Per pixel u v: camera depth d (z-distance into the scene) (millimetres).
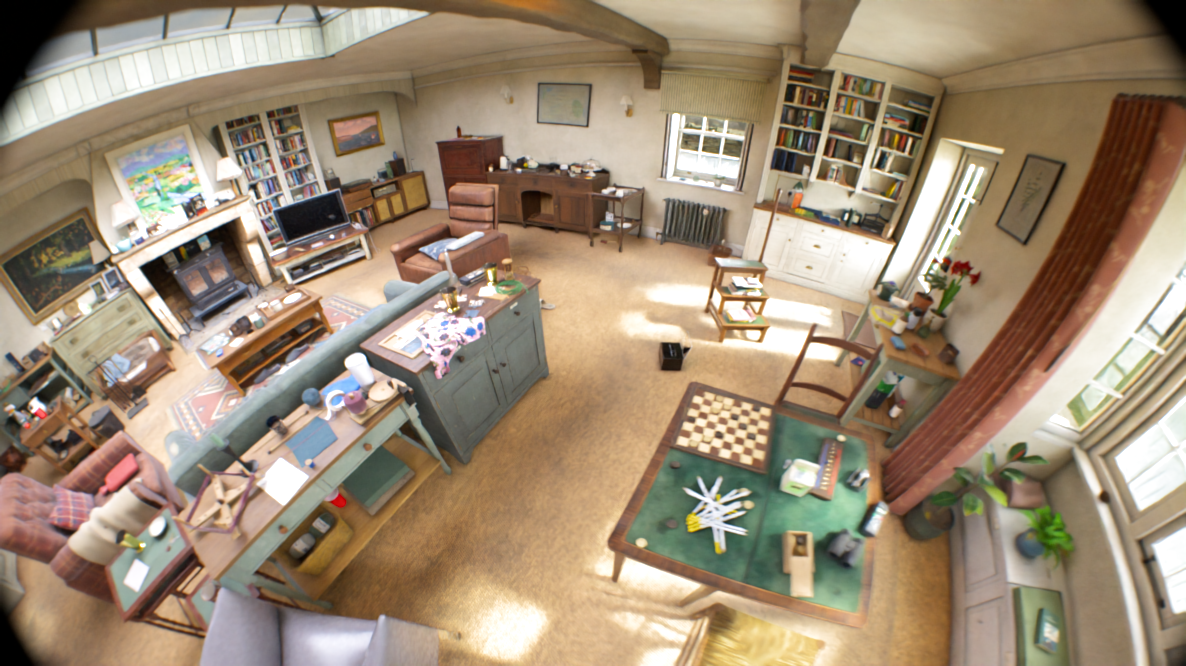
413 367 1420
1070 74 621
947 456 1329
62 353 1432
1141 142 340
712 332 3057
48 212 1121
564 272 3853
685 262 4154
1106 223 558
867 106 2587
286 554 1180
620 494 1874
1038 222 1048
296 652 743
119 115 1102
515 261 4069
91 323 1697
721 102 3179
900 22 1137
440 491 1824
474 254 3128
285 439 1154
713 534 1027
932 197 2554
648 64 3067
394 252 3088
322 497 1126
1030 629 699
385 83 3947
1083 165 709
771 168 3304
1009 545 1062
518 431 2186
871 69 2194
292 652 741
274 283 3818
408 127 4984
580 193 4219
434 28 2057
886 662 1065
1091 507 879
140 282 2012
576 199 4302
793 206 3583
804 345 1643
